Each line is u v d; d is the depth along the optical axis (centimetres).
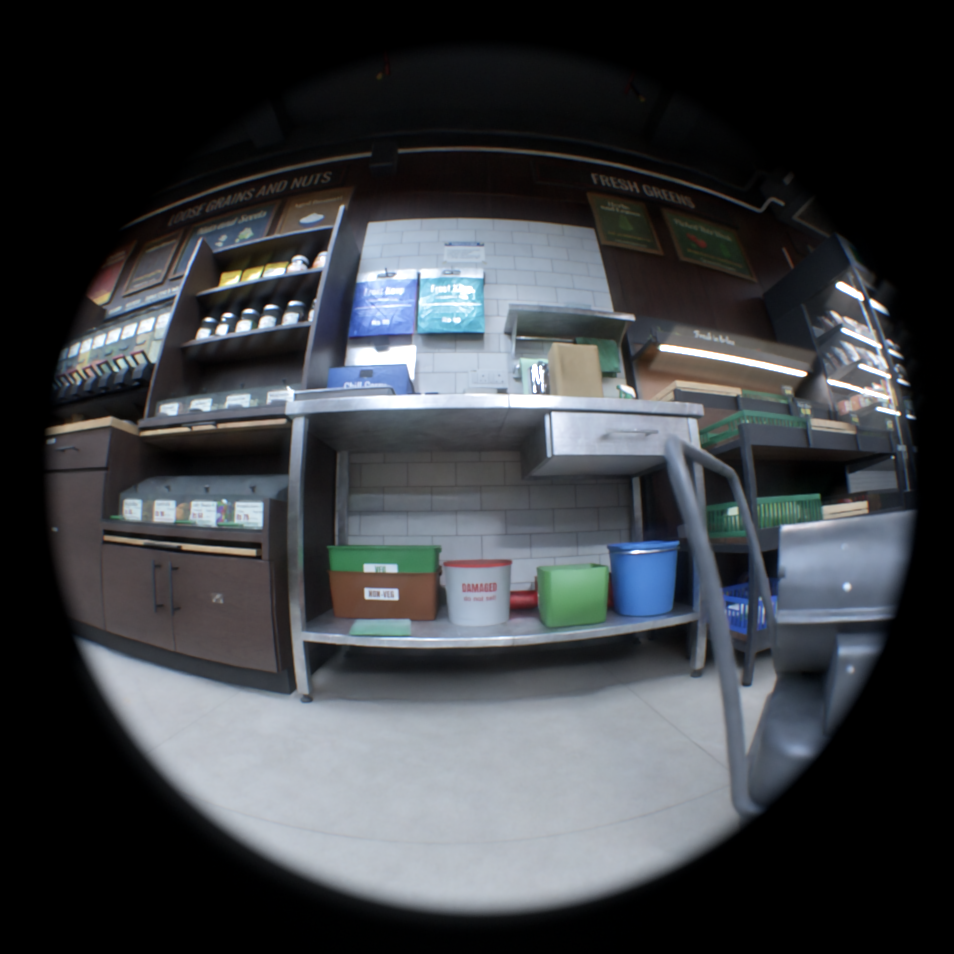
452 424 114.9
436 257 169.4
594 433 102.1
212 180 177.7
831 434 92.3
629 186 187.6
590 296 170.7
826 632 26.5
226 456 146.3
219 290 136.1
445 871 32.2
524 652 142.9
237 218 169.5
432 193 177.8
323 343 131.6
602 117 196.5
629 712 80.4
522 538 150.2
